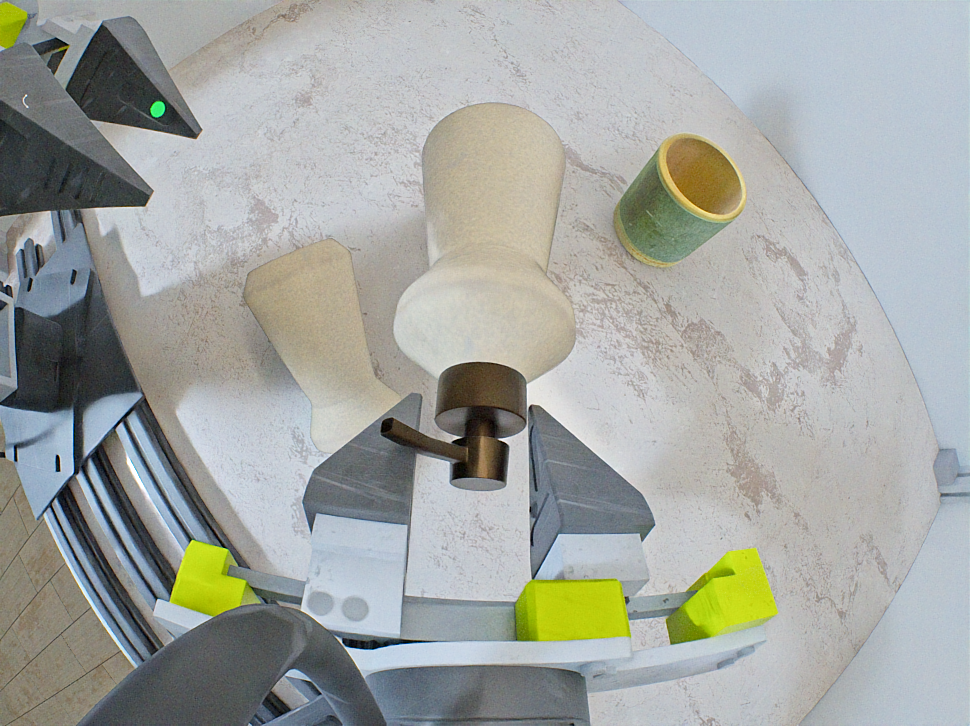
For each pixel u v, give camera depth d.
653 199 0.314
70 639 0.801
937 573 0.313
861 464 0.382
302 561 0.309
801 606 0.345
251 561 0.303
